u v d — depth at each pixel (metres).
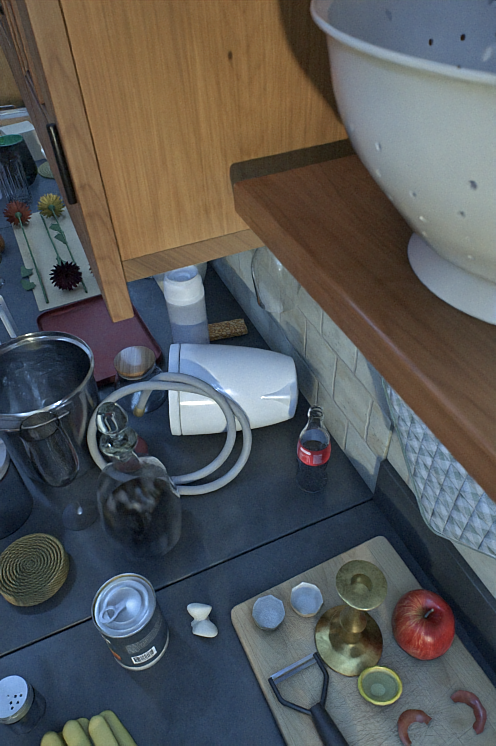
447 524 0.566
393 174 0.208
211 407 0.872
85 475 0.916
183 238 0.430
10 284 1.338
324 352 0.877
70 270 1.279
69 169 0.371
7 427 0.796
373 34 0.282
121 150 0.368
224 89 0.370
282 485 0.887
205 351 0.897
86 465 0.905
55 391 0.978
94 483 0.904
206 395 0.852
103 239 0.403
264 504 0.863
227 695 0.670
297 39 0.368
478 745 0.605
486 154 0.168
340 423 0.906
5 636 0.731
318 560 0.792
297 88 0.390
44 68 0.320
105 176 0.374
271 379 0.886
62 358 0.929
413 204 0.214
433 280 0.275
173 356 0.883
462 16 0.305
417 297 0.275
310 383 0.977
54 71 0.323
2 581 0.758
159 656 0.699
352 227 0.327
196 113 0.372
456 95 0.162
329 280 0.290
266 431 0.970
